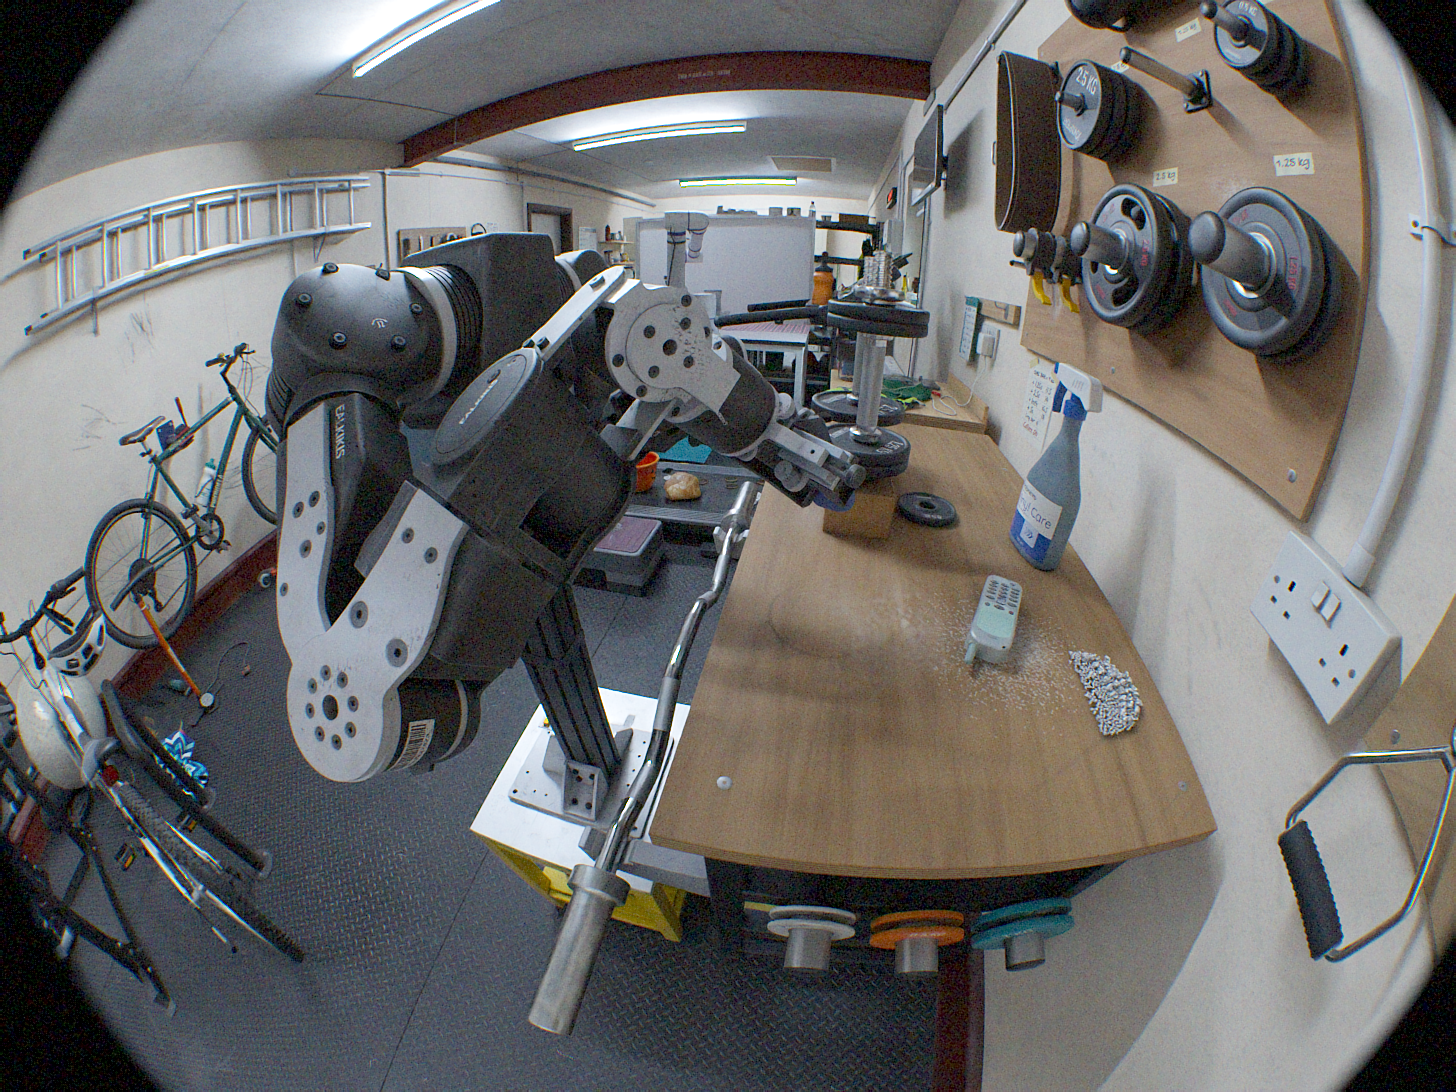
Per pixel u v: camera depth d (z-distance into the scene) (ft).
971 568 1.883
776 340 9.543
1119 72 1.044
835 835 0.944
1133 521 1.709
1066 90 1.305
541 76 5.269
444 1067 1.266
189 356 3.463
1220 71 0.463
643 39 4.534
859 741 1.179
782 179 15.623
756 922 1.855
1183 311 1.204
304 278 0.533
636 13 3.703
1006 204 2.384
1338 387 0.512
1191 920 0.709
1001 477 2.748
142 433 2.374
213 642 4.133
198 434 4.007
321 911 1.966
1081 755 1.062
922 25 3.657
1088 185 1.714
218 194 2.669
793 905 1.324
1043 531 1.802
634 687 4.759
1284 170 0.444
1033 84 1.642
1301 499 0.701
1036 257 1.944
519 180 11.005
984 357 3.775
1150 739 1.057
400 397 0.918
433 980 1.877
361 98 3.671
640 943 2.533
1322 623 0.552
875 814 0.987
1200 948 0.596
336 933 1.864
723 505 7.284
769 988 2.274
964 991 1.804
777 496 2.398
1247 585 0.960
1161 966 0.709
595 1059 1.669
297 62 1.810
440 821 3.120
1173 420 1.356
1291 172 0.419
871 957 2.217
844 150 11.151
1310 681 0.557
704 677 1.373
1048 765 1.053
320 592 0.468
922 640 1.516
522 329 1.084
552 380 0.560
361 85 3.291
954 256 4.918
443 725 0.551
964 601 1.694
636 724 2.625
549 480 0.576
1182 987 0.556
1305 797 0.409
